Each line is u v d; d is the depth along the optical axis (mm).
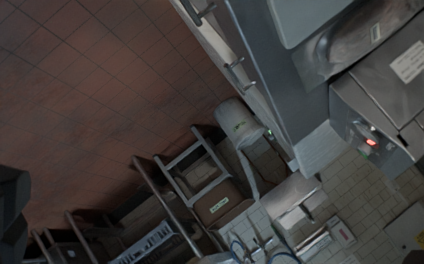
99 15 1681
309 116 1055
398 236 3007
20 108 1830
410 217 3012
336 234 3117
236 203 3007
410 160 818
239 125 3108
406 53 842
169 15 1965
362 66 859
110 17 1732
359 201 3214
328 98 1028
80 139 2374
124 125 2562
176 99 2704
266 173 3419
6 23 1406
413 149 805
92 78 1995
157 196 2886
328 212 3252
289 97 833
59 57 1733
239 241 3365
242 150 3467
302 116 1013
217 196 3053
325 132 1476
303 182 3014
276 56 634
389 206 3153
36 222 2882
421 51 835
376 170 3227
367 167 3247
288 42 577
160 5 1866
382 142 886
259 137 3285
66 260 2917
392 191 3136
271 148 3447
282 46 617
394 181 3145
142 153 3056
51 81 1823
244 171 3462
